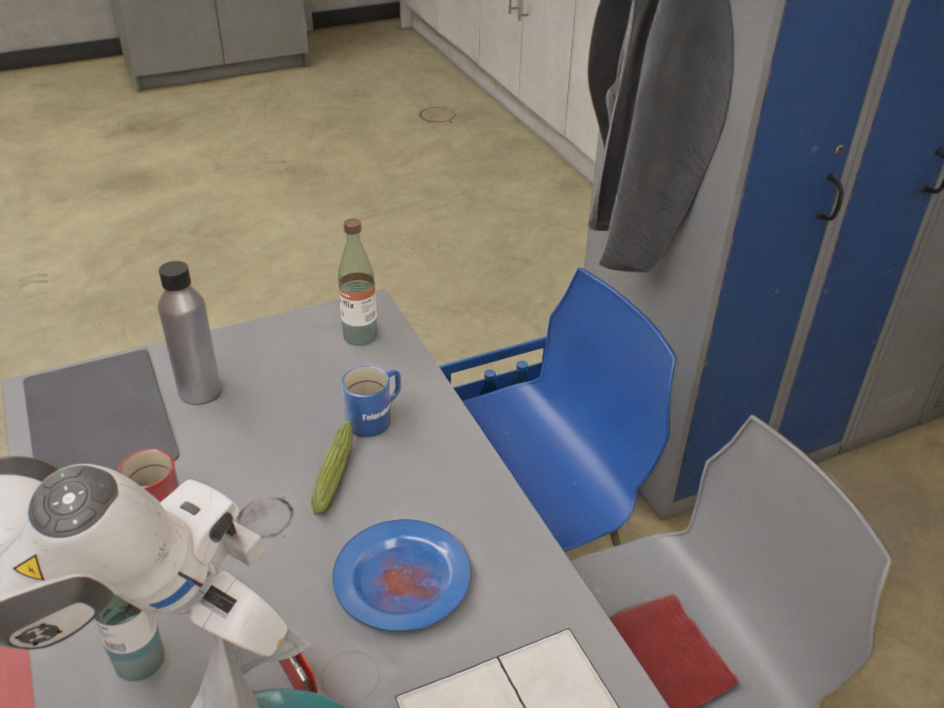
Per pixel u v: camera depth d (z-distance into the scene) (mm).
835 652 1442
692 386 2120
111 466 1524
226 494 1485
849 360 2337
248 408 1646
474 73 4660
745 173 1790
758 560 1606
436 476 1524
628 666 1254
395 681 1230
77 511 763
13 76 4622
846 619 1415
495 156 4029
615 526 1779
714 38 1733
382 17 5343
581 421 1982
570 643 1279
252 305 3135
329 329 1831
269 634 928
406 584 1346
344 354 1770
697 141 1861
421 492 1496
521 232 3536
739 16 1673
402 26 5244
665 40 1736
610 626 1303
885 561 1316
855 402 2473
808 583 1499
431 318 3095
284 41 4637
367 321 1757
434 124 4271
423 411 1648
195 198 3697
